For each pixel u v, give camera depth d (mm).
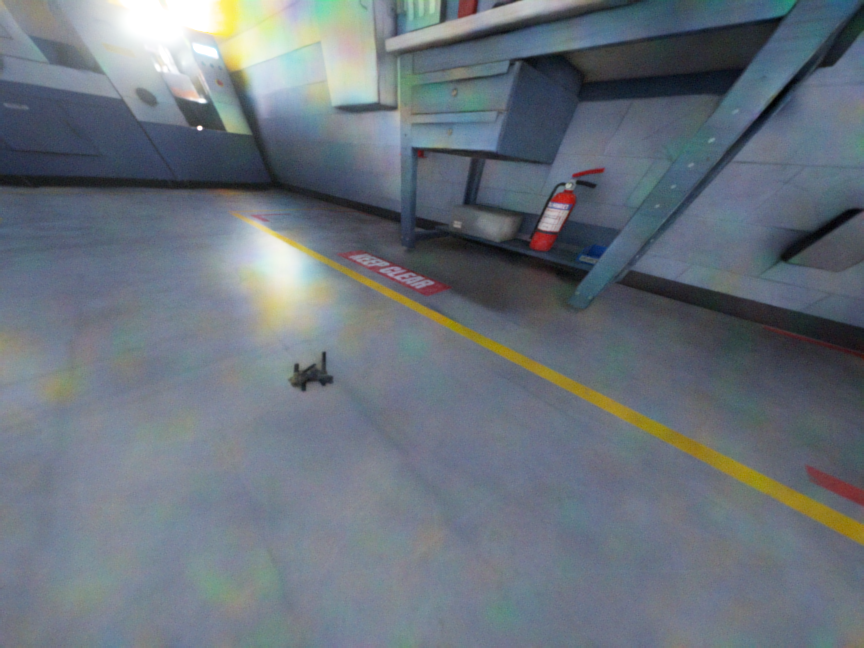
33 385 463
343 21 1238
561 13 517
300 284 915
